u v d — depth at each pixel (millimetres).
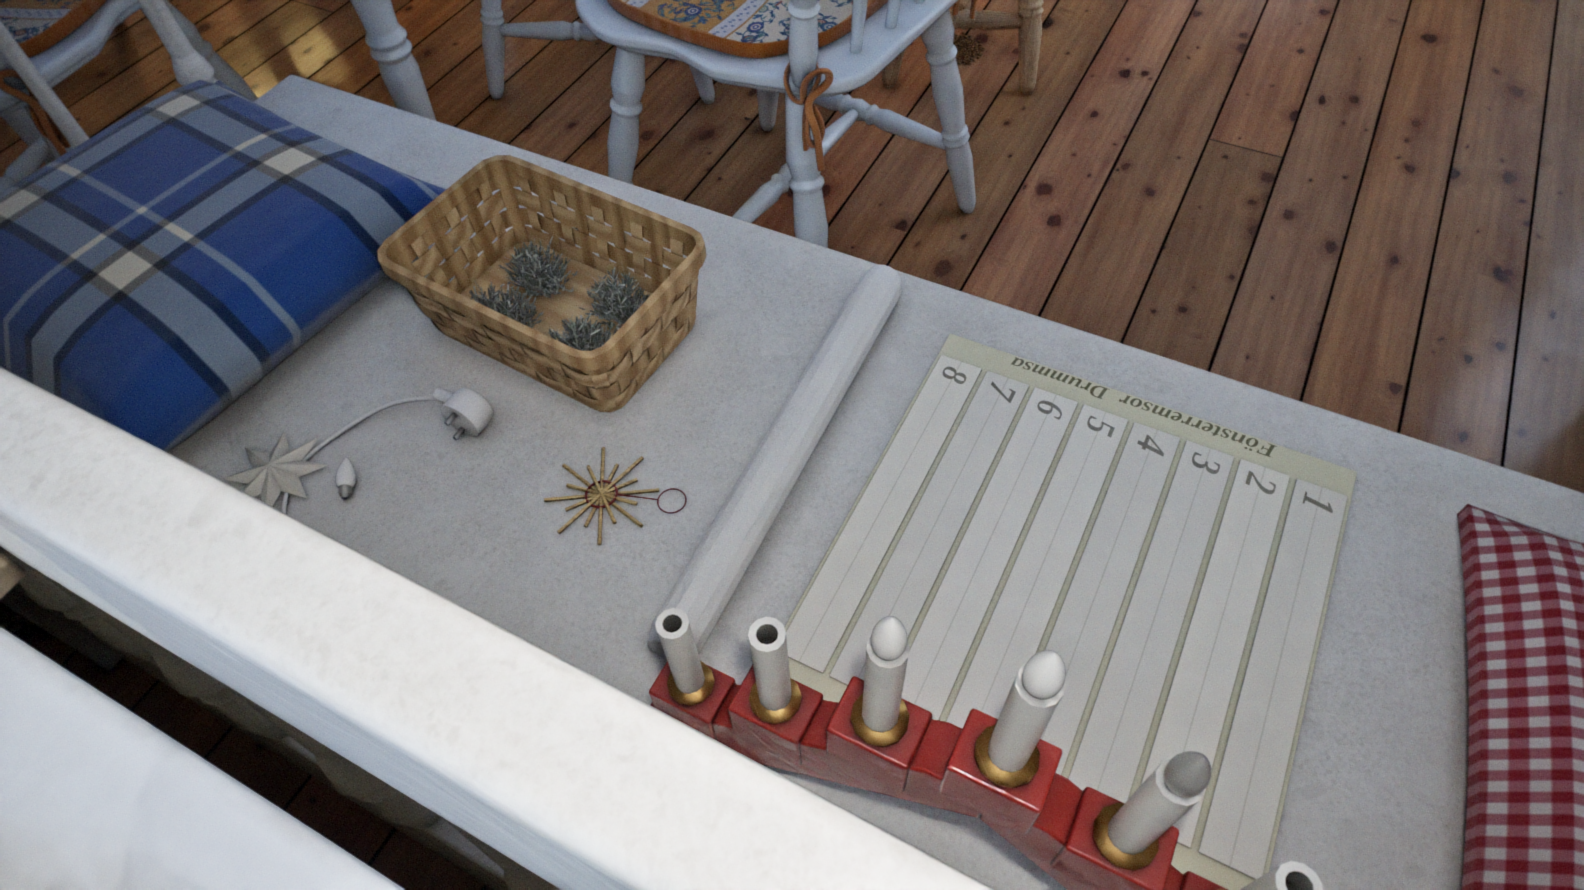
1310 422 754
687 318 844
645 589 693
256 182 817
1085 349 808
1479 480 716
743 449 763
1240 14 1907
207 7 2102
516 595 695
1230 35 1867
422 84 1561
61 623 1098
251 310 765
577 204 839
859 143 1722
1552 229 1517
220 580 187
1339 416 756
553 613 686
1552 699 528
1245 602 661
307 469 763
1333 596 666
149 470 203
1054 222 1578
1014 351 810
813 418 735
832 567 691
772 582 692
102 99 1912
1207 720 614
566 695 171
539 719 169
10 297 758
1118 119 1729
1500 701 549
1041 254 1536
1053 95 1780
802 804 160
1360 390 1348
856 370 779
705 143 1742
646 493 742
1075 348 809
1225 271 1495
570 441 775
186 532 194
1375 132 1677
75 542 195
